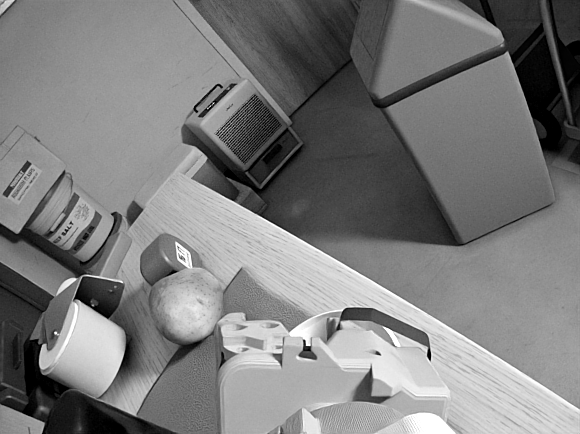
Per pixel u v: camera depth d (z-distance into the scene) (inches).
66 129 68.71
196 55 77.33
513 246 54.43
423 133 43.56
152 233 25.16
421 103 40.60
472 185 49.93
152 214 26.63
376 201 70.84
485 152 46.24
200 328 16.01
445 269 58.12
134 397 18.46
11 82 60.54
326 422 3.90
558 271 49.70
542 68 57.71
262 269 17.73
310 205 79.02
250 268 18.18
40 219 61.83
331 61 99.60
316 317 8.92
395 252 63.78
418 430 2.91
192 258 19.62
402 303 13.57
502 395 10.74
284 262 17.24
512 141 45.24
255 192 91.10
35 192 58.91
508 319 50.43
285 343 4.53
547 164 57.36
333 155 83.32
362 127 83.40
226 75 83.64
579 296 46.96
